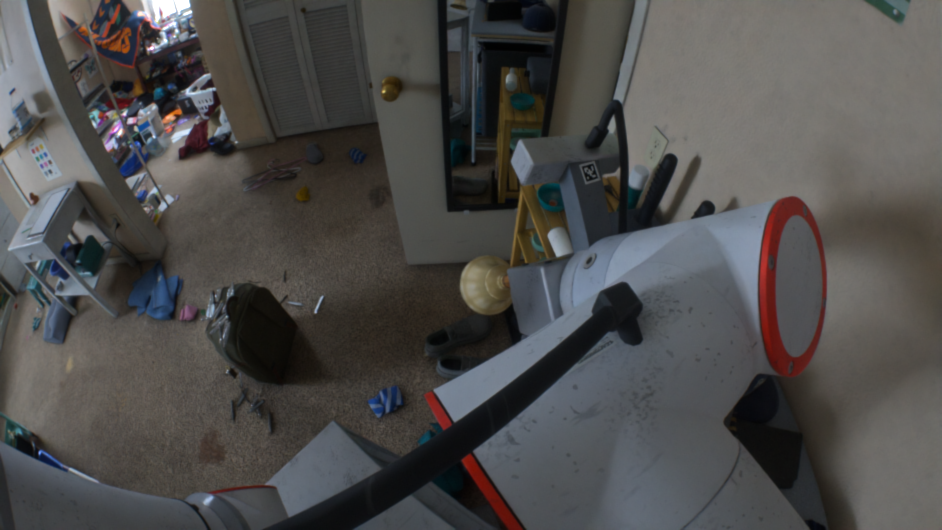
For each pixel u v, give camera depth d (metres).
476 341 1.411
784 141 0.496
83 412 0.801
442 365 1.305
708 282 0.114
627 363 0.094
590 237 0.248
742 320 0.103
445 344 1.322
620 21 0.903
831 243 0.411
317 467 0.429
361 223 1.833
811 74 0.404
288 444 1.041
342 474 0.428
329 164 2.166
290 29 1.846
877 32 0.249
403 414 1.186
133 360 1.111
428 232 1.496
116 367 1.052
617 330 0.102
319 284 1.560
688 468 0.071
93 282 1.119
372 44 0.901
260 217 1.831
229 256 1.627
